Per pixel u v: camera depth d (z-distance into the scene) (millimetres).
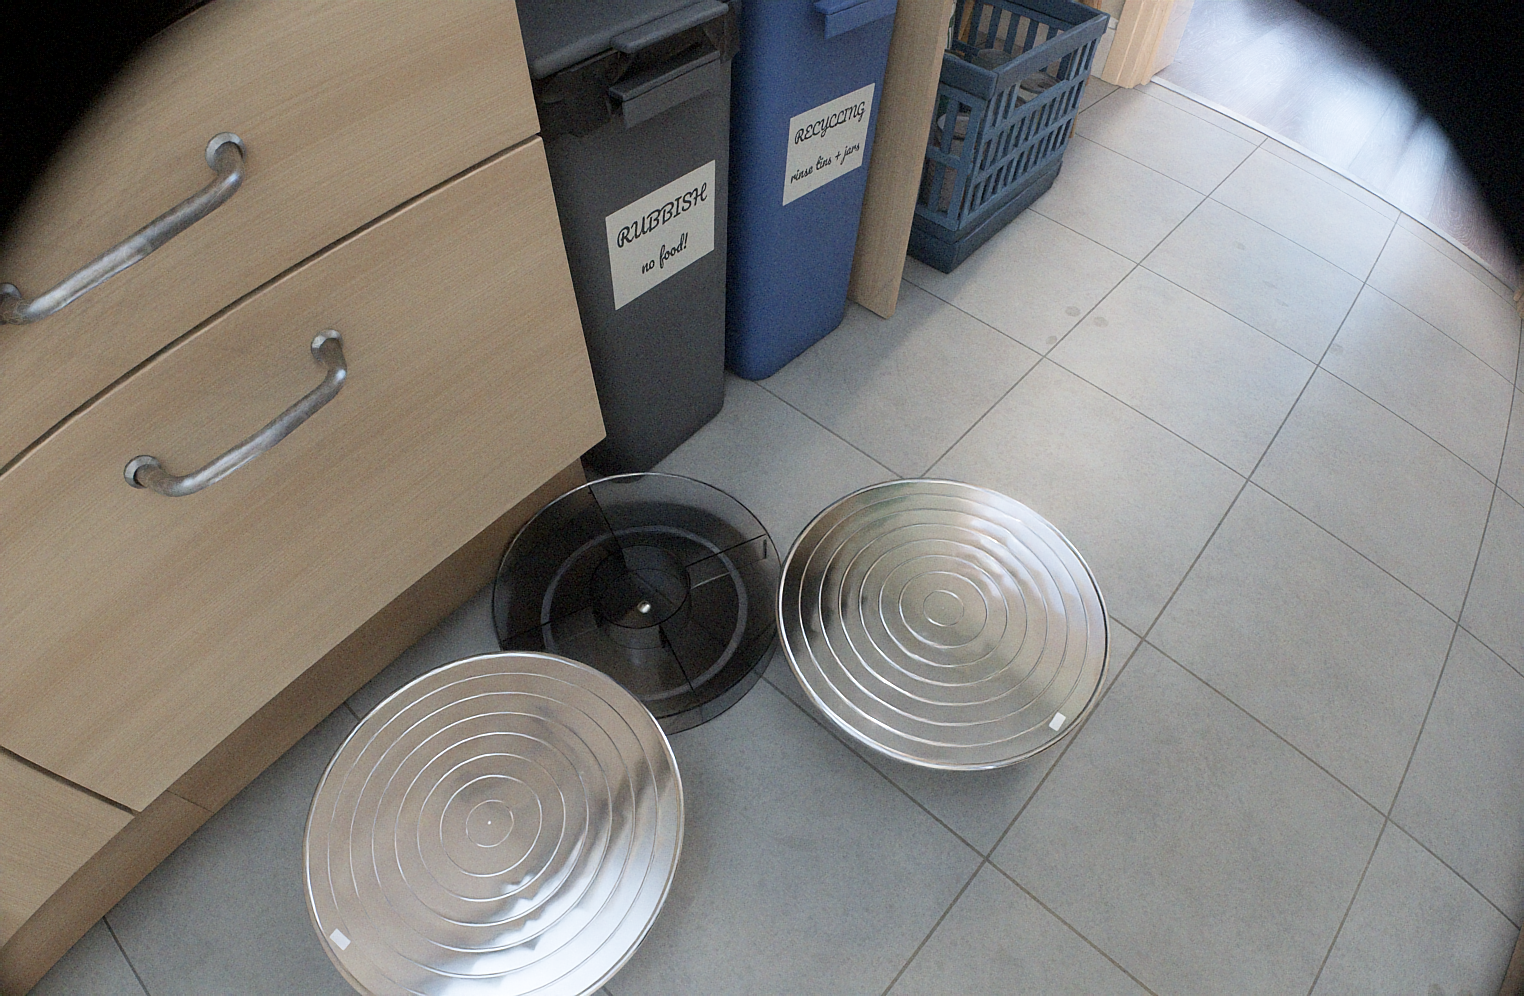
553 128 483
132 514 389
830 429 904
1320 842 667
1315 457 901
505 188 451
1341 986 604
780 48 587
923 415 916
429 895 545
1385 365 997
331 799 578
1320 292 1073
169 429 379
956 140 917
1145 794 691
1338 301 1064
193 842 656
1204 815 681
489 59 386
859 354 967
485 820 573
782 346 914
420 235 428
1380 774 699
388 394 482
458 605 775
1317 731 721
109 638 420
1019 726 615
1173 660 759
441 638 762
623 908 543
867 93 706
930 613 665
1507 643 774
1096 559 818
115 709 451
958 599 672
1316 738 718
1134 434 909
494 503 630
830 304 933
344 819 571
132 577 411
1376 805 683
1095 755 709
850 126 723
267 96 313
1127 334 1000
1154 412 928
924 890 649
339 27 316
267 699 558
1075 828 676
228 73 291
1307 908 638
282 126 328
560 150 506
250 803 676
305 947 616
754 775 697
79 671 414
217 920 623
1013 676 636
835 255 867
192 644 474
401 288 441
